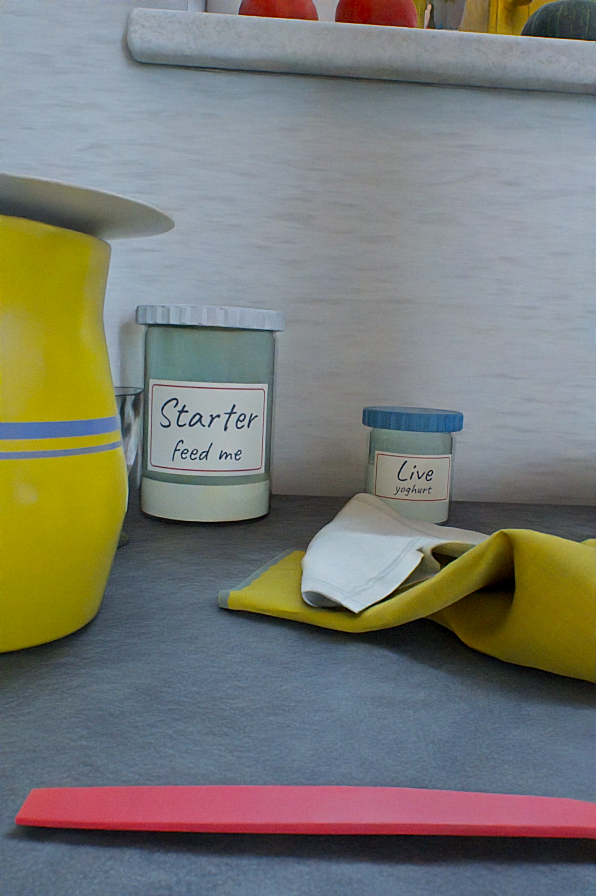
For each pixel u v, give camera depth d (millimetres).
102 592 304
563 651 265
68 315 272
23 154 572
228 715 234
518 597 276
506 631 278
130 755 209
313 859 169
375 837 178
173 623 311
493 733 231
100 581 296
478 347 609
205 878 161
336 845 174
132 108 572
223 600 327
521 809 181
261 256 591
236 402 475
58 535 266
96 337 288
